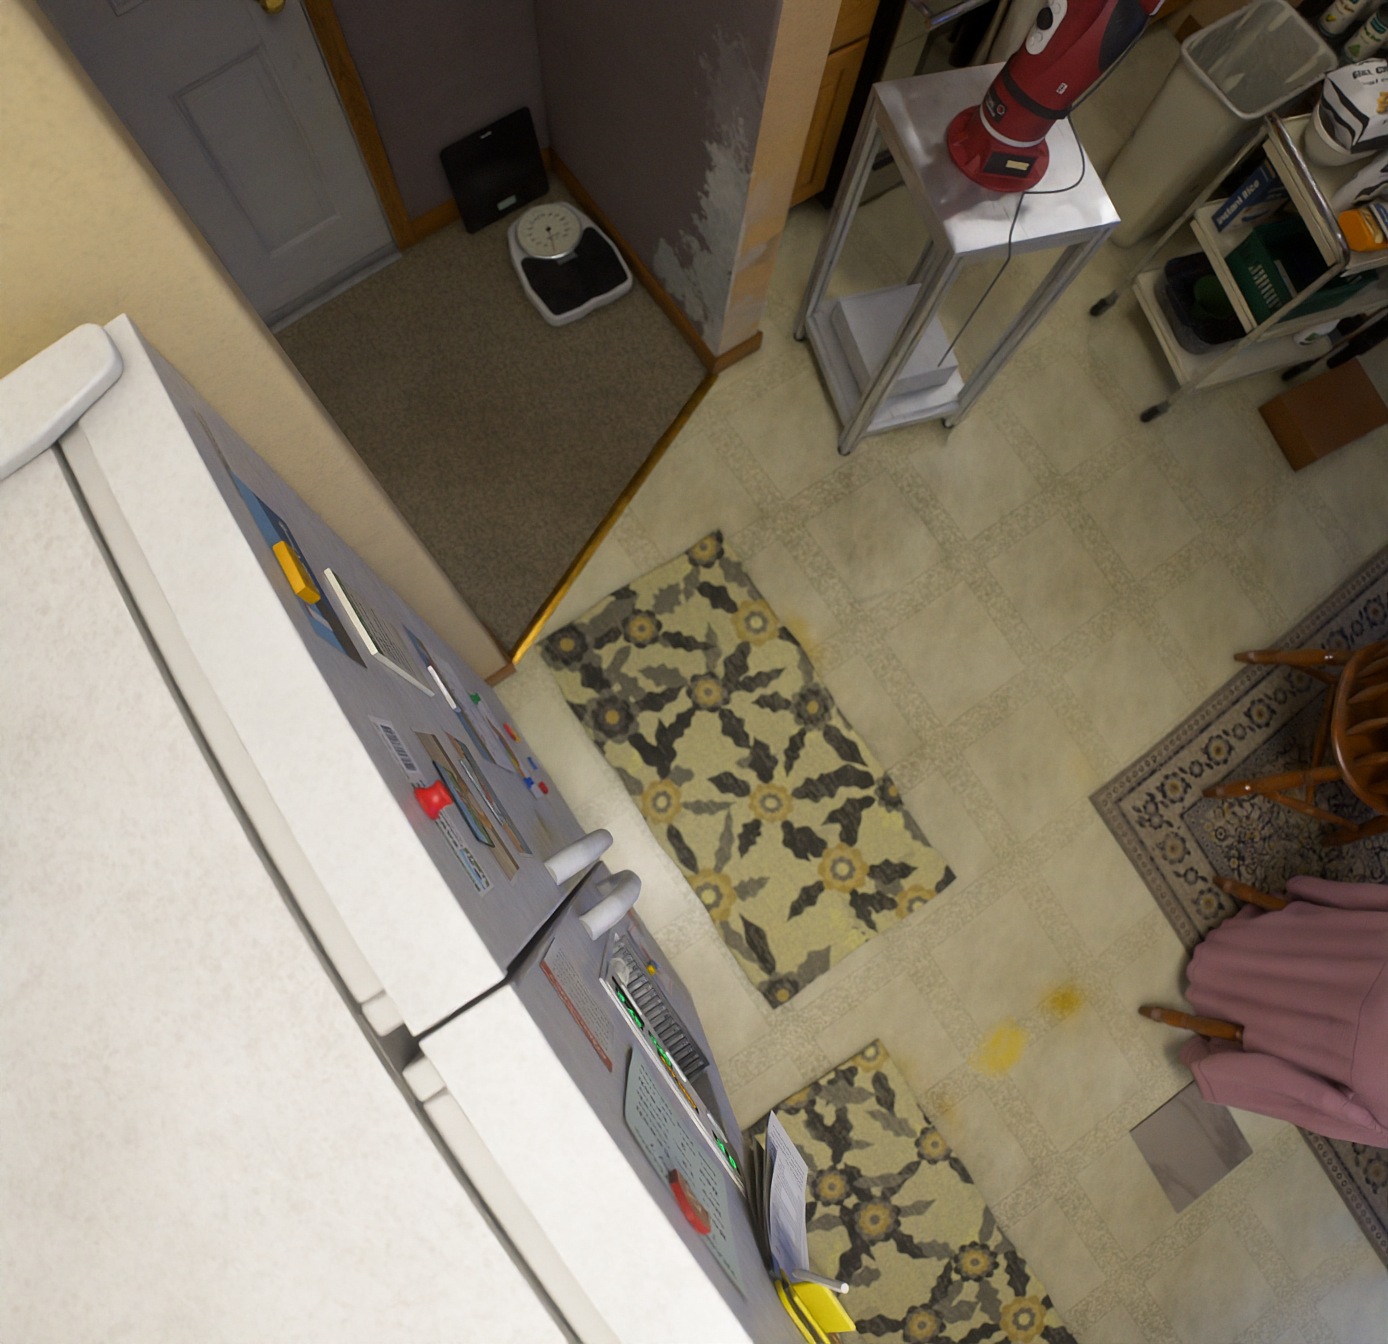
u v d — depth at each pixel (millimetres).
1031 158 1411
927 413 2229
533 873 820
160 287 561
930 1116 2088
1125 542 2330
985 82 1510
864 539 2317
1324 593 2319
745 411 2370
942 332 2146
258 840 480
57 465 497
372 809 468
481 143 2215
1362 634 2294
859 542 2316
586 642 2252
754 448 2353
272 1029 448
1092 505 2346
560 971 623
